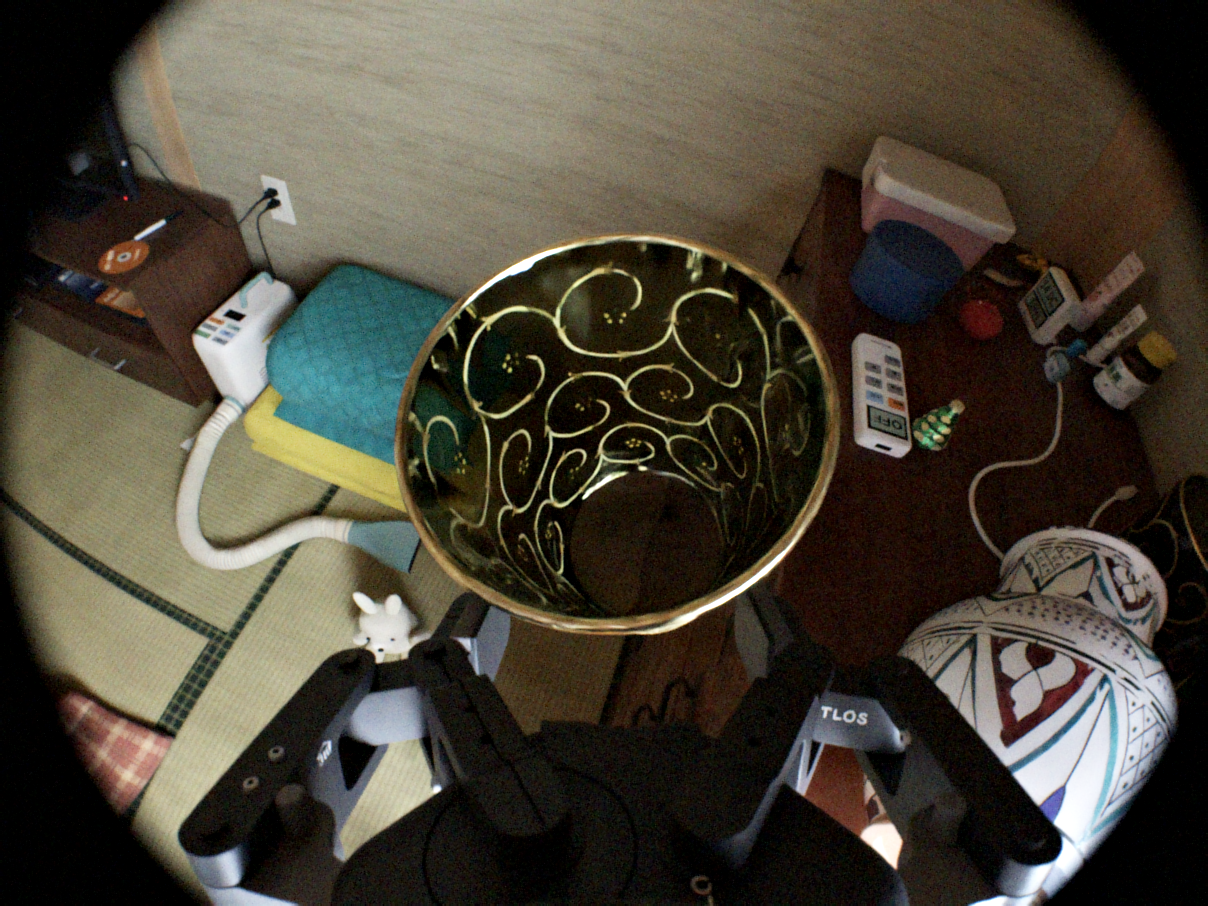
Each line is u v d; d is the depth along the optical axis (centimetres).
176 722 100.9
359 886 6.7
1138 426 62.6
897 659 11.7
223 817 7.2
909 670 11.5
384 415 108.8
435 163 107.7
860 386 53.0
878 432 49.5
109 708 96.8
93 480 126.3
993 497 49.9
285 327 112.0
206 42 98.0
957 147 77.5
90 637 105.4
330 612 121.3
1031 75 66.5
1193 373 55.1
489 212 113.1
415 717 11.9
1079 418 60.1
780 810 8.2
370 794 101.9
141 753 93.8
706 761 8.2
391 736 11.8
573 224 109.4
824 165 86.4
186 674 106.9
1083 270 81.6
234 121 112.3
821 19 70.9
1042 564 32.8
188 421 141.9
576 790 8.6
